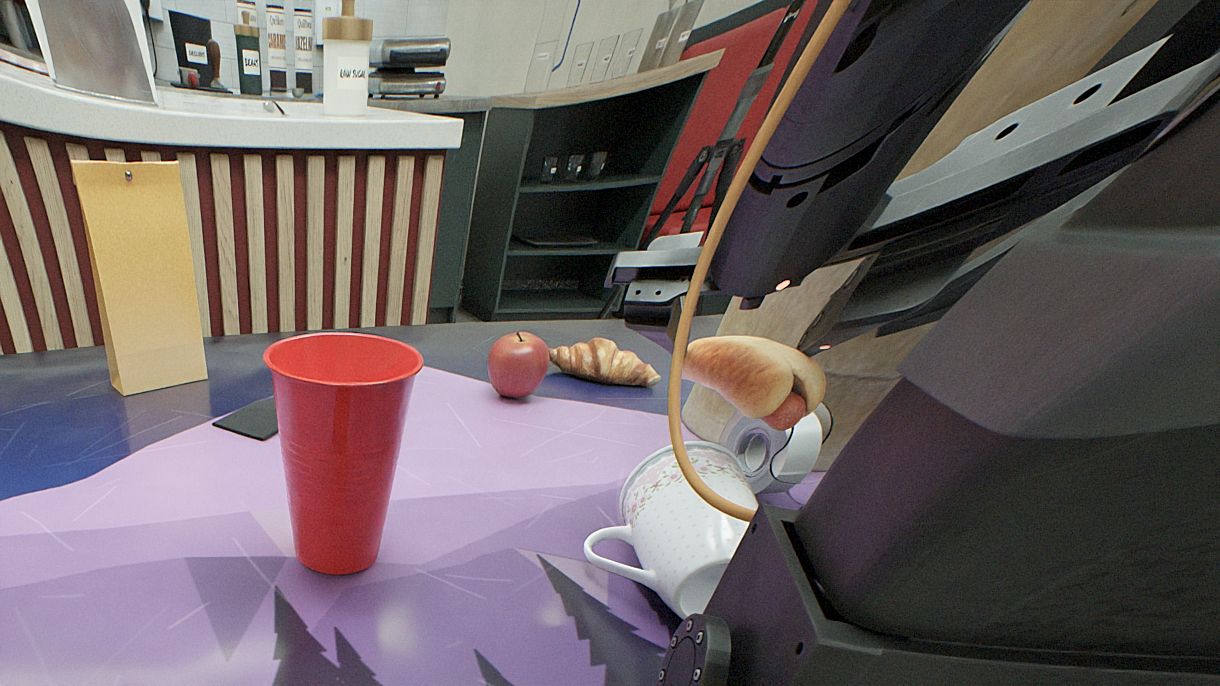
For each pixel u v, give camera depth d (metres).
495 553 0.468
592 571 0.453
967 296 0.123
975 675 0.120
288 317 1.305
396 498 0.524
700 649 0.160
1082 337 0.103
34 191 1.073
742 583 0.164
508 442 0.607
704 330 0.928
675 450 0.240
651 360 0.812
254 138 1.071
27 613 0.405
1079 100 0.336
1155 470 0.102
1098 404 0.099
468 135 2.642
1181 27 0.385
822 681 0.127
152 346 0.657
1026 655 0.119
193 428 0.613
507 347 0.646
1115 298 0.103
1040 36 0.459
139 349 0.652
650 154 3.147
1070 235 0.116
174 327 0.659
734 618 0.165
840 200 0.311
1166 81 0.322
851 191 0.310
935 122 0.309
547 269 3.640
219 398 0.670
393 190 1.206
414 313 1.365
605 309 2.362
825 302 0.518
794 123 0.290
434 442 0.603
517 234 3.386
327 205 1.195
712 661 0.155
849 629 0.124
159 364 0.672
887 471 0.124
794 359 0.389
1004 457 0.106
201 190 1.128
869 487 0.127
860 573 0.122
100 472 0.544
